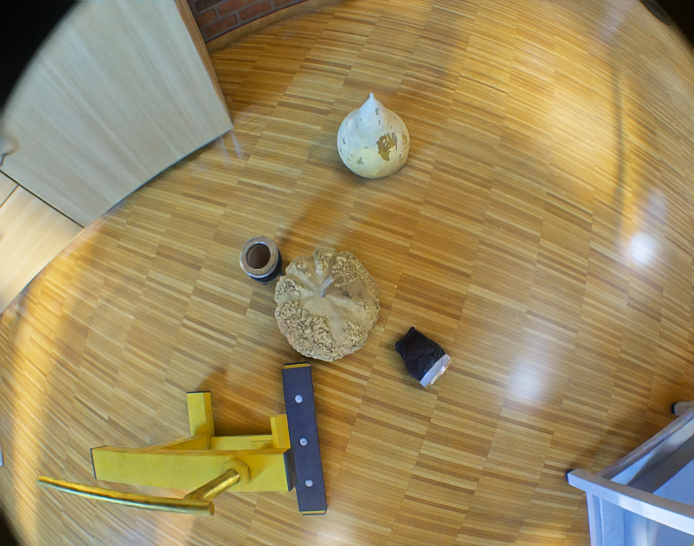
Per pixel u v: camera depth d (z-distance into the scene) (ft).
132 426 2.711
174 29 1.633
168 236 2.985
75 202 2.367
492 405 2.744
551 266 2.923
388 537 2.579
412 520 2.602
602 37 3.510
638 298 2.876
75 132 1.799
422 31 3.380
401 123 2.679
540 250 2.945
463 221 2.984
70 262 2.967
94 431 2.693
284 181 3.052
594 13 3.628
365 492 2.644
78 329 2.852
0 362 2.784
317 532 2.587
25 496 2.518
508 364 2.794
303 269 2.316
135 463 1.561
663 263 2.935
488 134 3.133
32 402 2.719
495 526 2.578
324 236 2.966
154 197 3.055
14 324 2.862
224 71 3.304
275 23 3.425
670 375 2.748
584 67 3.357
